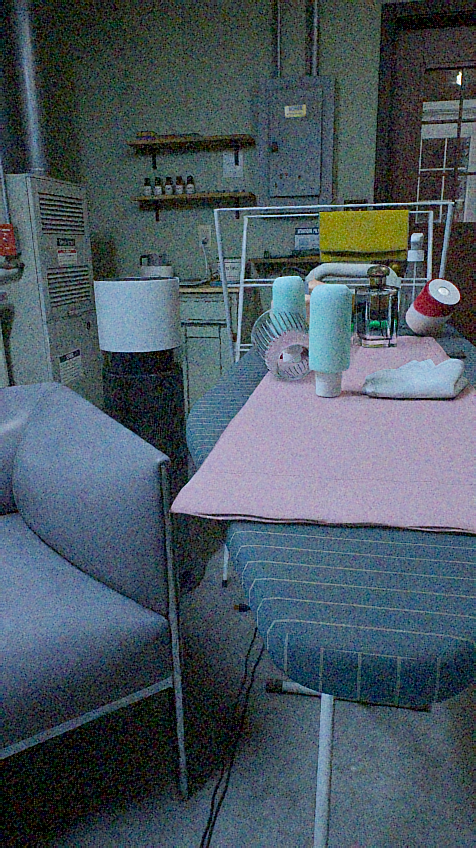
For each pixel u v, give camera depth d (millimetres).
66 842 1054
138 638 977
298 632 261
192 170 2985
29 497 1155
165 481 927
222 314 2676
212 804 1117
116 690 974
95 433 1085
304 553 326
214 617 1695
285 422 552
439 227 2935
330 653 250
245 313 2882
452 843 1038
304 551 328
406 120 2824
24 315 2298
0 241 2175
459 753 1224
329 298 600
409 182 2903
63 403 1269
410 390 619
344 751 1236
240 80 2815
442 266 1518
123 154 3029
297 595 287
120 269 3216
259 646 1568
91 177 3097
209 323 2709
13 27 2259
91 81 2952
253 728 1300
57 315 2372
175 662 1031
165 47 2837
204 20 2768
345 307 606
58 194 2337
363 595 286
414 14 2582
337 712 1340
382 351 911
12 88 2363
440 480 413
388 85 2685
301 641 256
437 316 1019
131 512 950
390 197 2941
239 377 765
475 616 269
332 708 904
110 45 2884
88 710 959
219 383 734
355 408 597
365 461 451
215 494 397
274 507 374
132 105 2948
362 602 280
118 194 3096
